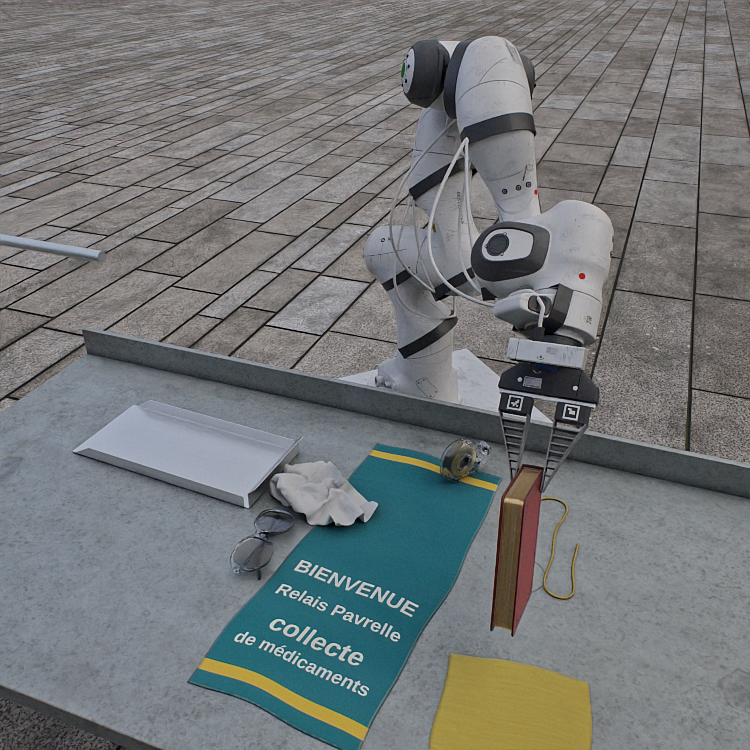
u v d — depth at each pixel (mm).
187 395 1515
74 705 915
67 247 768
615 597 1065
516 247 956
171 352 1568
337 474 1251
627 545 1154
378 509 1222
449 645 993
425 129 1295
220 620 1027
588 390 907
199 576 1096
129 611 1040
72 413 1458
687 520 1203
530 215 1103
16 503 1232
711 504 1237
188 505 1229
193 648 987
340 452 1354
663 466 1281
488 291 1033
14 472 1301
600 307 937
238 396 1512
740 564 1121
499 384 950
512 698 925
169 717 902
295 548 1144
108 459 1315
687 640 1002
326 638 1001
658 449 1268
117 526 1186
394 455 1345
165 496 1248
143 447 1362
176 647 989
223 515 1209
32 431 1406
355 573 1101
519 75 1073
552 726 893
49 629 1013
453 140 1283
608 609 1047
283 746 871
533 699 924
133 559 1125
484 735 883
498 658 976
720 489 1263
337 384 1450
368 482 1280
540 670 959
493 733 885
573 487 1273
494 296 1029
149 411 1462
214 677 948
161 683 942
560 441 1331
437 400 1393
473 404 1589
